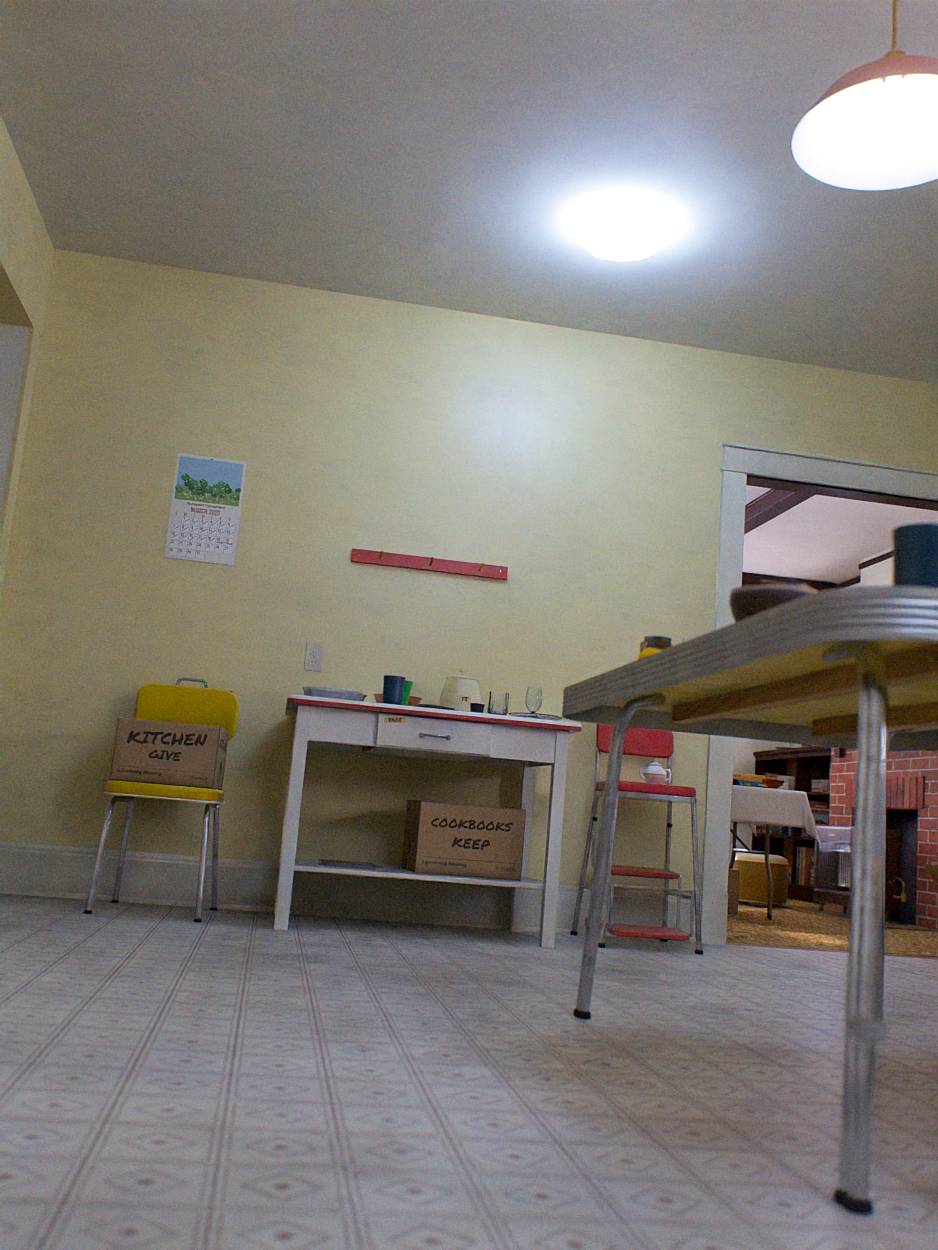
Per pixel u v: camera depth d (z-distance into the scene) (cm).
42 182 421.5
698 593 498.0
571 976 333.8
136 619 456.7
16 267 419.5
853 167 257.4
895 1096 207.3
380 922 444.4
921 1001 345.5
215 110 368.0
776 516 733.7
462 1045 219.8
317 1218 121.5
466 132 368.2
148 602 458.5
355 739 403.2
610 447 501.3
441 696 452.1
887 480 518.9
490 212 415.5
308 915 447.6
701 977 357.9
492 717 407.1
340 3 313.9
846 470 516.2
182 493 466.6
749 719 293.6
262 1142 146.7
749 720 295.4
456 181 397.1
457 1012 256.1
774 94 336.5
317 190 410.7
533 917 463.6
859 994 145.3
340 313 489.7
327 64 340.3
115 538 460.0
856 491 517.9
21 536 454.0
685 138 361.4
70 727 446.4
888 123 252.0
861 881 149.1
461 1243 117.9
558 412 499.6
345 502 477.9
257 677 461.2
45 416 462.6
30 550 453.8
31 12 328.5
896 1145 172.6
